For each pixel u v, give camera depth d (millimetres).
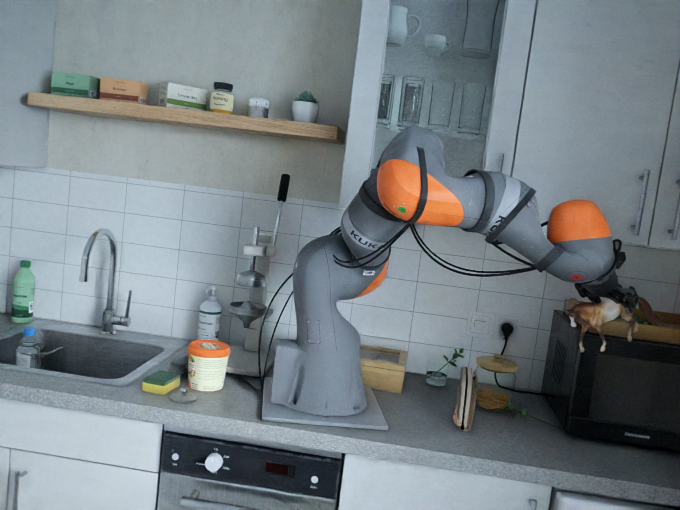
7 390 1613
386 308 2122
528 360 2089
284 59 2084
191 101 2008
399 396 1874
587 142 1693
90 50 2150
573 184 1708
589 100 1683
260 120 1911
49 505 1677
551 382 1918
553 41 1678
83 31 2146
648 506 1501
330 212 2110
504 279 2071
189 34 2109
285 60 2084
